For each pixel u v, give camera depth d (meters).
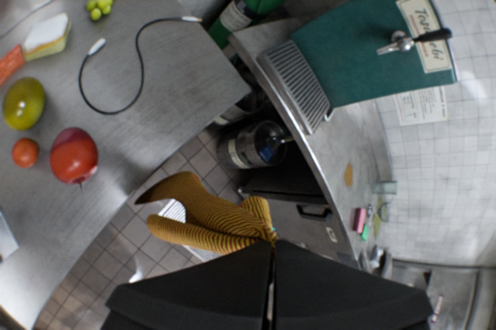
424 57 0.242
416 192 0.857
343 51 0.402
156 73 0.276
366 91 0.441
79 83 0.194
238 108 0.862
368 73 0.398
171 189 0.251
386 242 1.372
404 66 0.304
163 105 0.286
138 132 0.262
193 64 0.317
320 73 0.505
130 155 0.255
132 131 0.257
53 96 0.170
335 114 0.626
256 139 0.969
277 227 1.177
